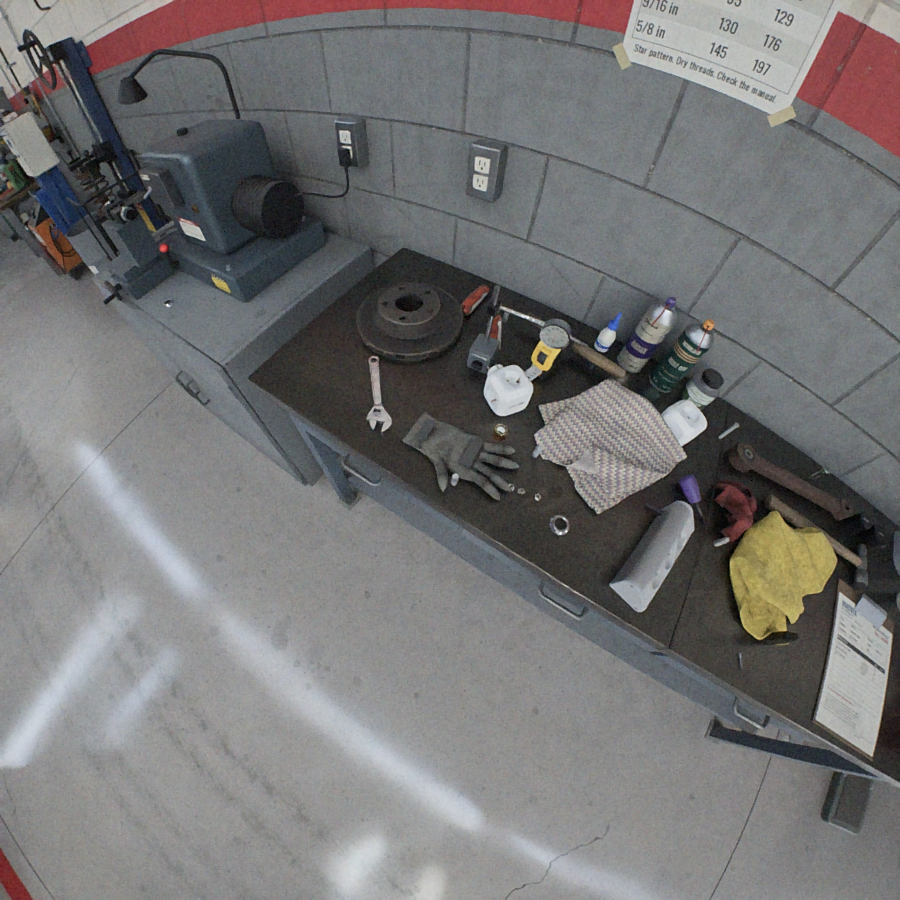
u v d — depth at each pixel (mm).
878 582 492
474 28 448
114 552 1404
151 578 1357
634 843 875
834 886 591
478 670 1216
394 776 1042
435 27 474
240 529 1471
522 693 1172
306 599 1339
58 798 872
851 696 396
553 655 1232
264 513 1507
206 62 743
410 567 1400
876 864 573
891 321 369
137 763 999
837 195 323
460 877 862
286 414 1141
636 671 1184
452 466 626
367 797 1005
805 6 181
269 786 1008
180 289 982
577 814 951
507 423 685
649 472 595
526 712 1139
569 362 761
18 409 1826
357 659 1236
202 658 1216
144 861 812
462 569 1395
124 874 770
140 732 1058
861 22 149
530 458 649
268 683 1186
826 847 697
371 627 1292
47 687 1091
